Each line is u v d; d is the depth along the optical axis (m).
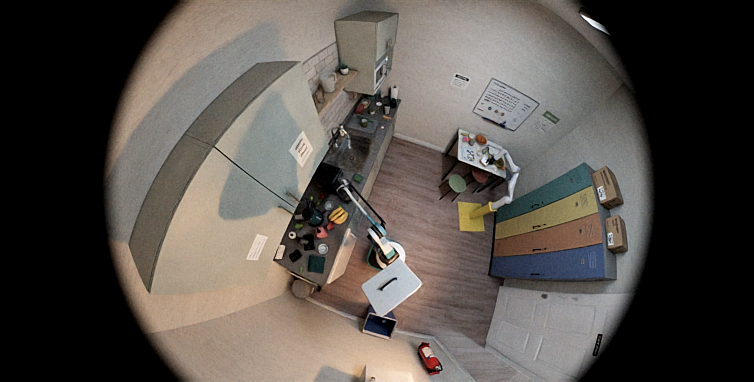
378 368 0.758
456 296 2.008
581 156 1.210
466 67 1.509
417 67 1.751
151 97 0.199
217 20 0.281
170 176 0.306
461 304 1.954
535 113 1.544
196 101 0.393
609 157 0.783
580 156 1.227
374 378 0.620
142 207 0.246
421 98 2.172
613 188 0.612
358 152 2.069
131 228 0.200
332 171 1.379
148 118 0.217
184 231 0.300
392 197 2.618
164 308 0.293
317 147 1.034
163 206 0.263
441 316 1.886
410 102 2.307
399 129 2.933
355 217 1.802
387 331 1.611
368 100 2.182
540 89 1.253
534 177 2.122
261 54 0.591
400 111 2.537
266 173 0.647
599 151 0.926
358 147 2.102
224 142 0.392
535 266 1.299
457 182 2.278
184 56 0.250
